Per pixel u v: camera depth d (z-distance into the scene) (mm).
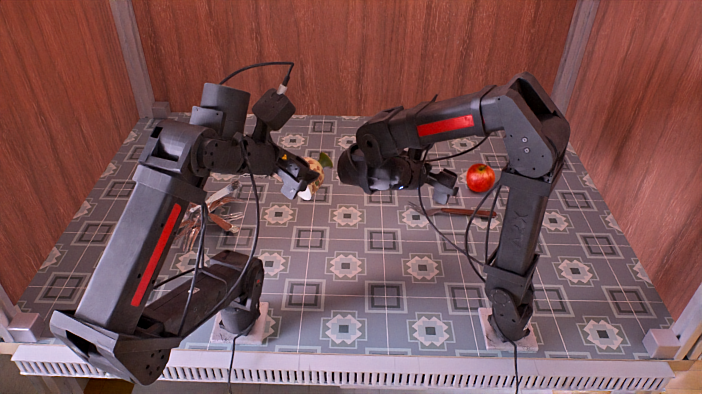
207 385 1443
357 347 870
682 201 906
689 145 890
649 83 1017
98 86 1217
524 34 1328
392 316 922
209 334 885
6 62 887
